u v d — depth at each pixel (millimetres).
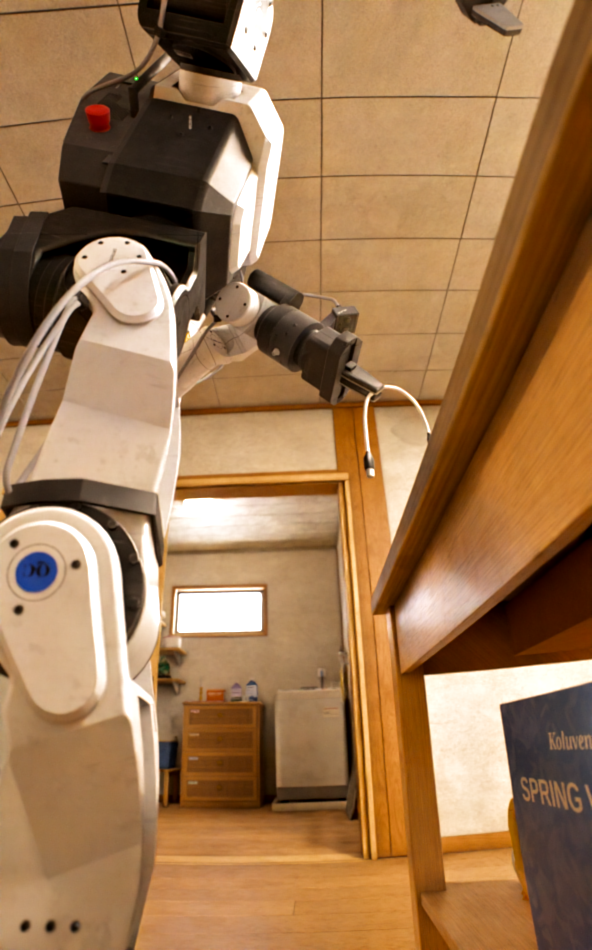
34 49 1453
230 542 5301
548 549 394
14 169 1790
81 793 292
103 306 479
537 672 2430
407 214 2064
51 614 317
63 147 582
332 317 808
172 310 493
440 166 1865
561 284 339
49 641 308
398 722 1038
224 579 5341
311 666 4885
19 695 297
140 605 362
